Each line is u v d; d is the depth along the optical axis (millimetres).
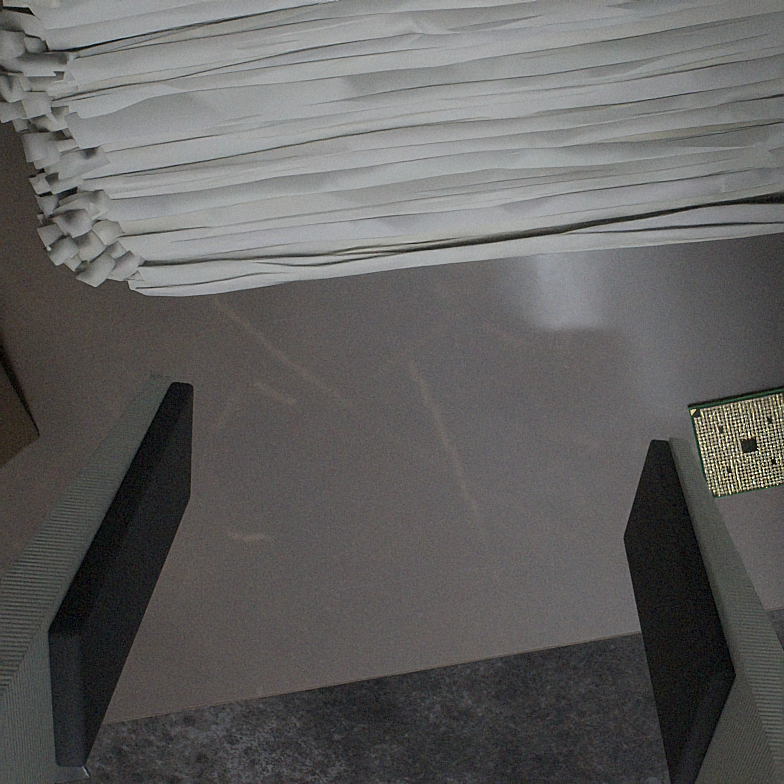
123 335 322
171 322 321
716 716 79
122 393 330
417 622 364
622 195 245
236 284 243
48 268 314
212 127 229
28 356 325
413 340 323
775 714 73
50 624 67
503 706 1512
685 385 329
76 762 72
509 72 233
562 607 362
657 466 100
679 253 312
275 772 1560
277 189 235
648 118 240
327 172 236
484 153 238
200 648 369
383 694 1503
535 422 334
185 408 91
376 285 316
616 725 1525
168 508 90
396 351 324
